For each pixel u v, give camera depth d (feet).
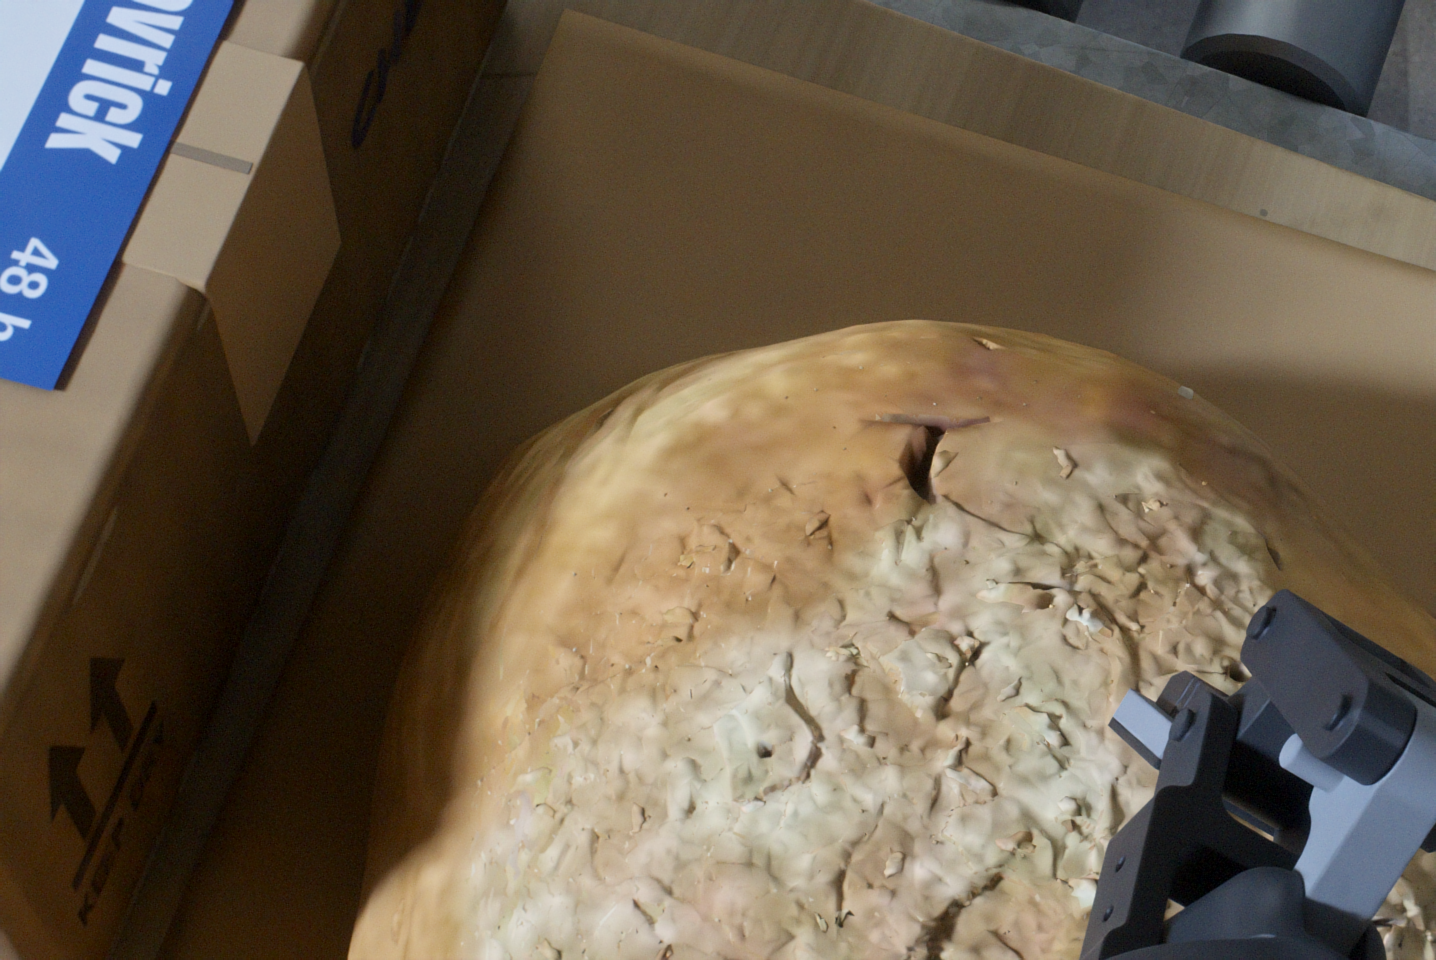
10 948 1.759
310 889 1.973
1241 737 1.382
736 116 2.272
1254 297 2.291
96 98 1.746
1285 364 2.272
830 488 1.819
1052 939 1.690
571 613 1.790
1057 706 1.750
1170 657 1.778
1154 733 1.449
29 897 1.720
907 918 1.678
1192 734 1.386
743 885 1.675
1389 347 2.295
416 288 2.166
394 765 1.847
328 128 1.874
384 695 2.036
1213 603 1.809
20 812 1.659
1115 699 1.754
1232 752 1.384
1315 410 2.260
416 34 2.022
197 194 1.735
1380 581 1.964
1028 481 1.835
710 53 2.291
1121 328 2.258
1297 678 1.302
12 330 1.678
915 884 1.687
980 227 2.272
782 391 1.886
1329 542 1.945
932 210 2.271
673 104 2.267
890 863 1.690
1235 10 2.498
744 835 1.691
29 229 1.705
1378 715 1.217
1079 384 1.922
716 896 1.675
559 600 1.798
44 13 1.763
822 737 1.721
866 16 2.332
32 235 1.704
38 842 1.707
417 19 2.014
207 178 1.741
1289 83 2.506
